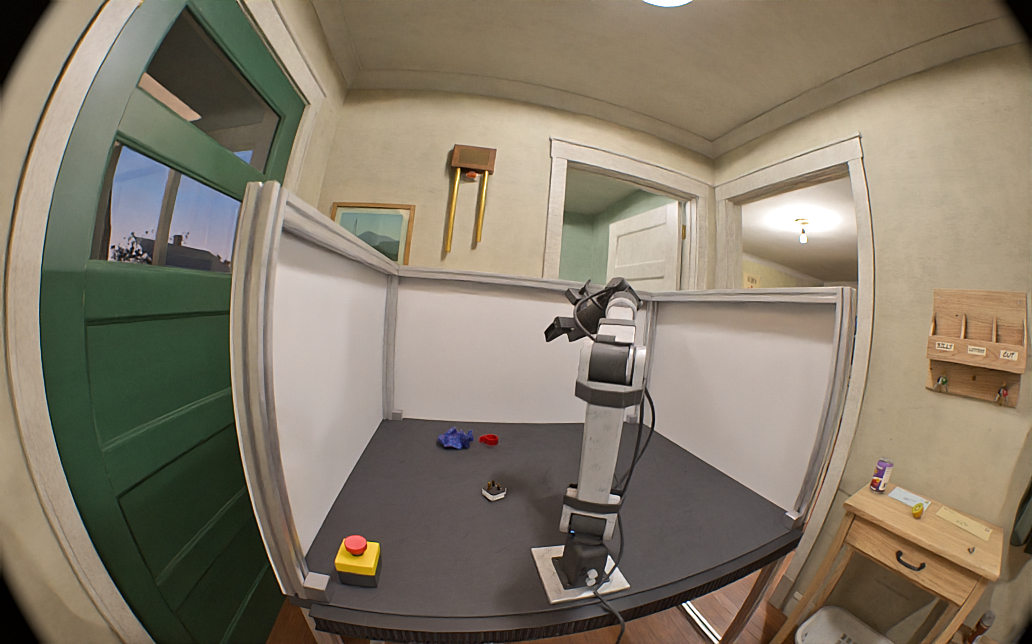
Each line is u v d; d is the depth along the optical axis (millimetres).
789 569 917
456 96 1370
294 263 448
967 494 271
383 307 1169
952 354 414
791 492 652
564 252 3618
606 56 1098
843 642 445
